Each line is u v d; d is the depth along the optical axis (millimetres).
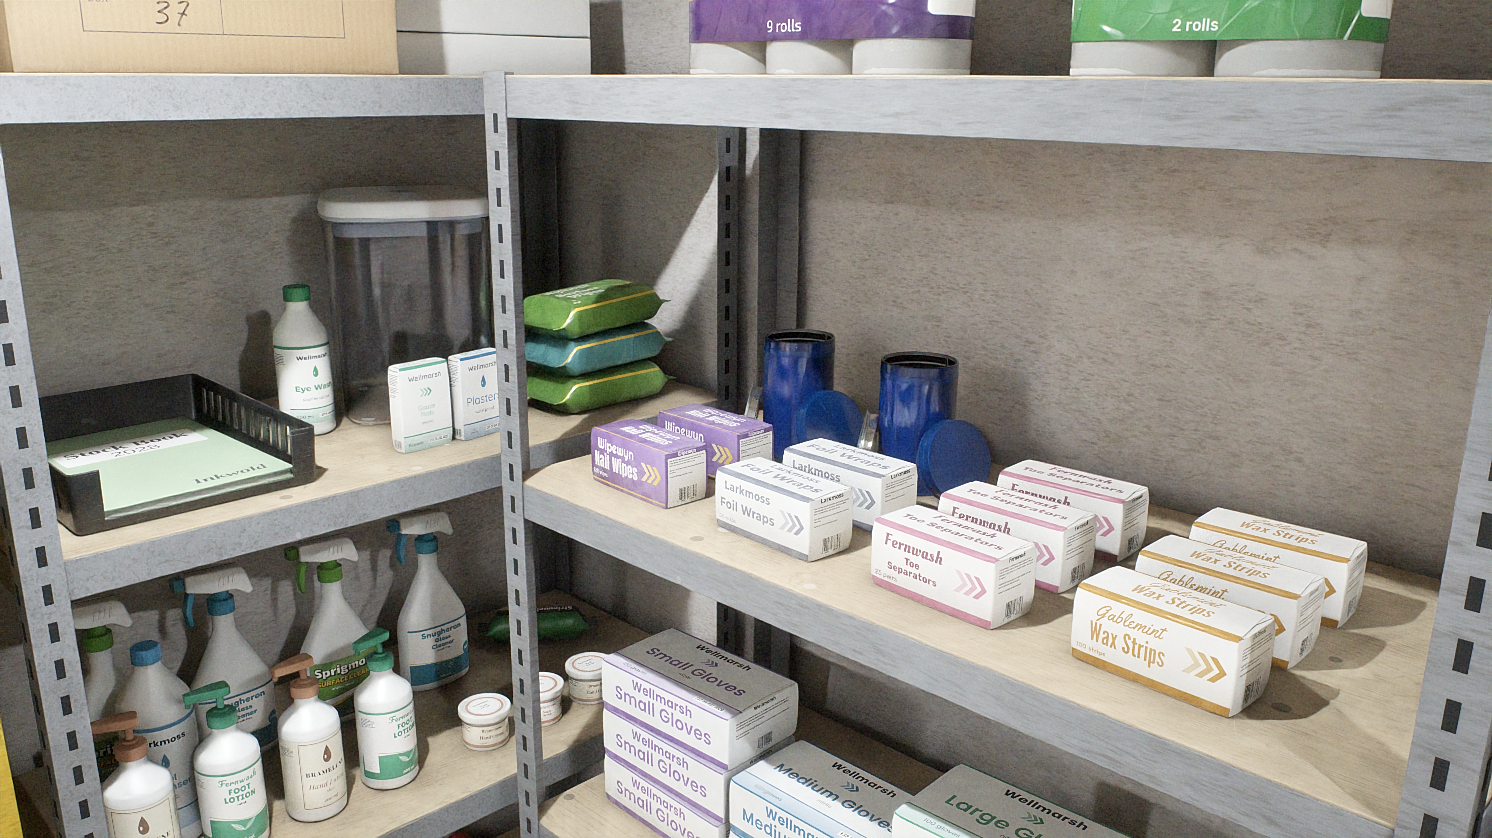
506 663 1839
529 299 1593
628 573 2005
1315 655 933
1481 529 647
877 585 1060
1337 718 839
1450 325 1059
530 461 1463
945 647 943
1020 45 1309
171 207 1547
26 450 1054
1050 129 789
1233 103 702
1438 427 1081
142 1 1098
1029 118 799
